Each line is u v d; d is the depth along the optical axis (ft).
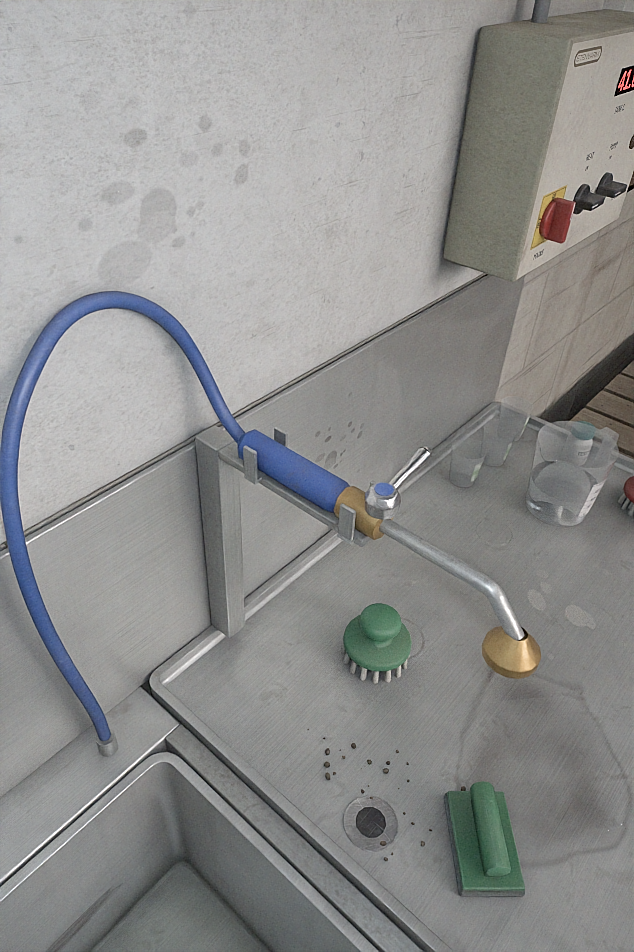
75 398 1.961
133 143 1.739
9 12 1.396
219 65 1.829
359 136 2.387
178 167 1.875
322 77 2.130
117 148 1.712
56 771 2.549
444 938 2.195
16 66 1.451
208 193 1.994
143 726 2.701
